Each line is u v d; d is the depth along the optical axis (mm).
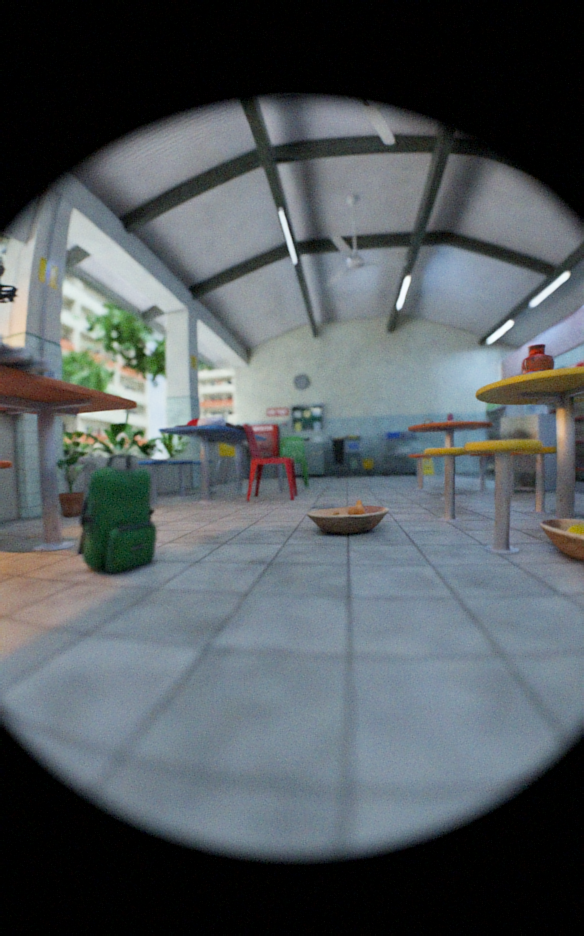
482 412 7917
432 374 8046
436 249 5282
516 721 427
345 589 996
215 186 3440
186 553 1453
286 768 385
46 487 1517
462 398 7970
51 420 1528
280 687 554
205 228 4261
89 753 387
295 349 8507
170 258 4584
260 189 3904
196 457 5564
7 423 2363
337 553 1391
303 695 532
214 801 333
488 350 7810
